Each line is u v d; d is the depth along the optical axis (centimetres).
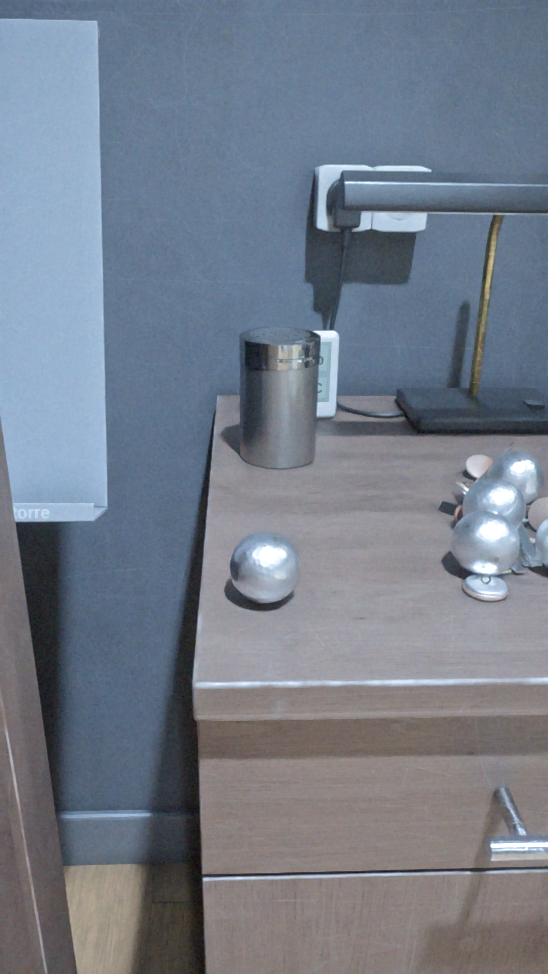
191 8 70.0
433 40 71.8
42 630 97.5
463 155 76.1
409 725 40.7
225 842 43.8
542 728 41.2
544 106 74.6
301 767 41.7
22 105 50.0
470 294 81.9
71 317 51.6
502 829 44.3
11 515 40.4
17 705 41.4
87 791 109.1
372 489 60.4
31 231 50.9
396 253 79.8
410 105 74.0
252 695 38.0
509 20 71.4
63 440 52.4
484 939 48.3
